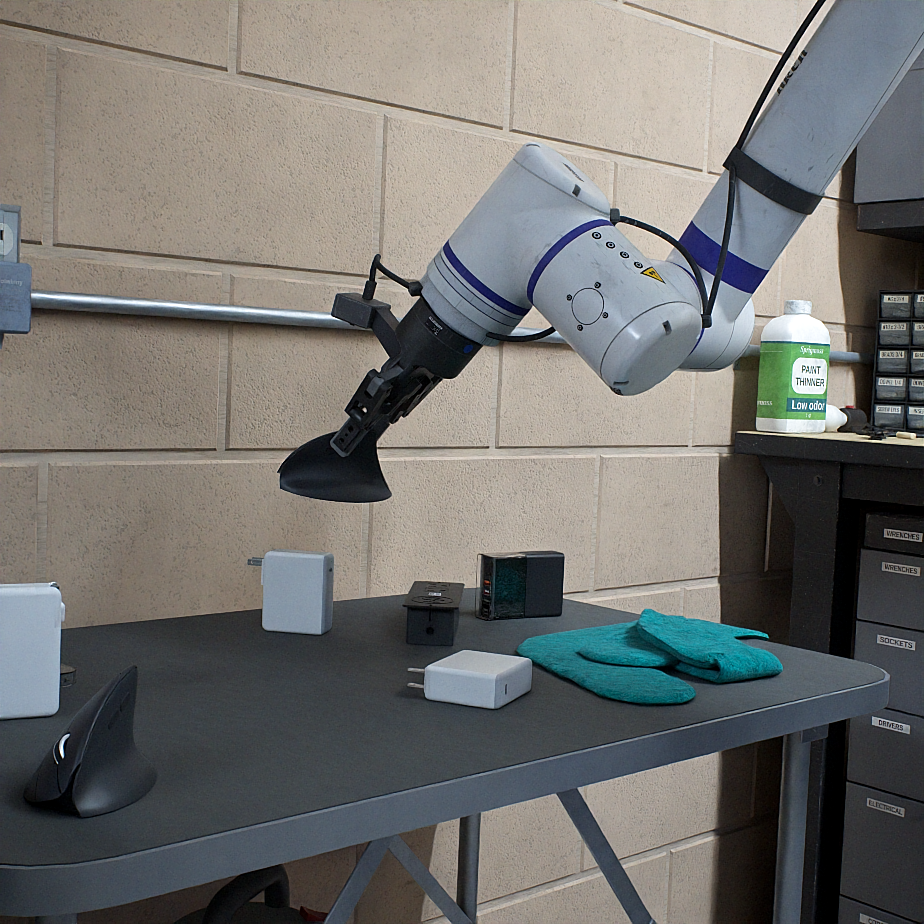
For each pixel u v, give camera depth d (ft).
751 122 3.853
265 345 4.852
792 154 3.809
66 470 4.377
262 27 4.740
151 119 4.481
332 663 3.905
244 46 4.697
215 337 4.711
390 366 4.069
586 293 3.689
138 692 3.470
